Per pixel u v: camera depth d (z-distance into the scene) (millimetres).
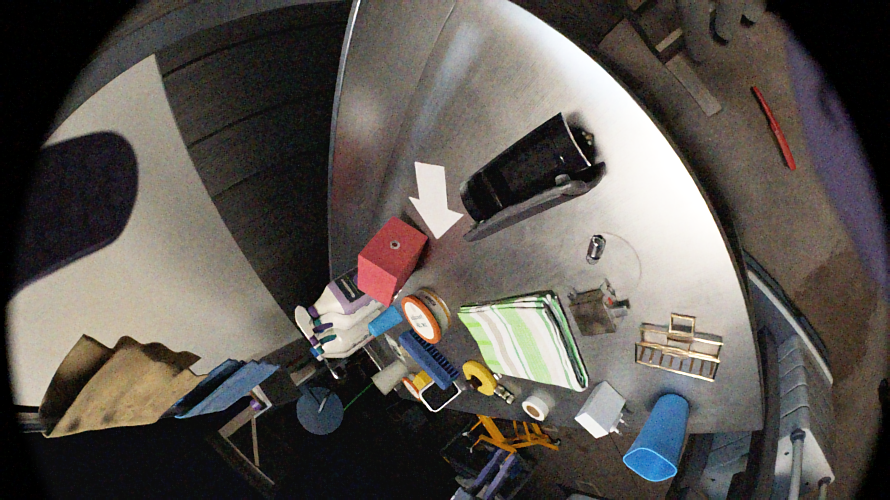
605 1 307
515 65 190
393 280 454
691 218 164
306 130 403
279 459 2247
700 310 196
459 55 217
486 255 405
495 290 438
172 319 312
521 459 2890
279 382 1219
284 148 405
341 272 785
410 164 402
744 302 151
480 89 235
